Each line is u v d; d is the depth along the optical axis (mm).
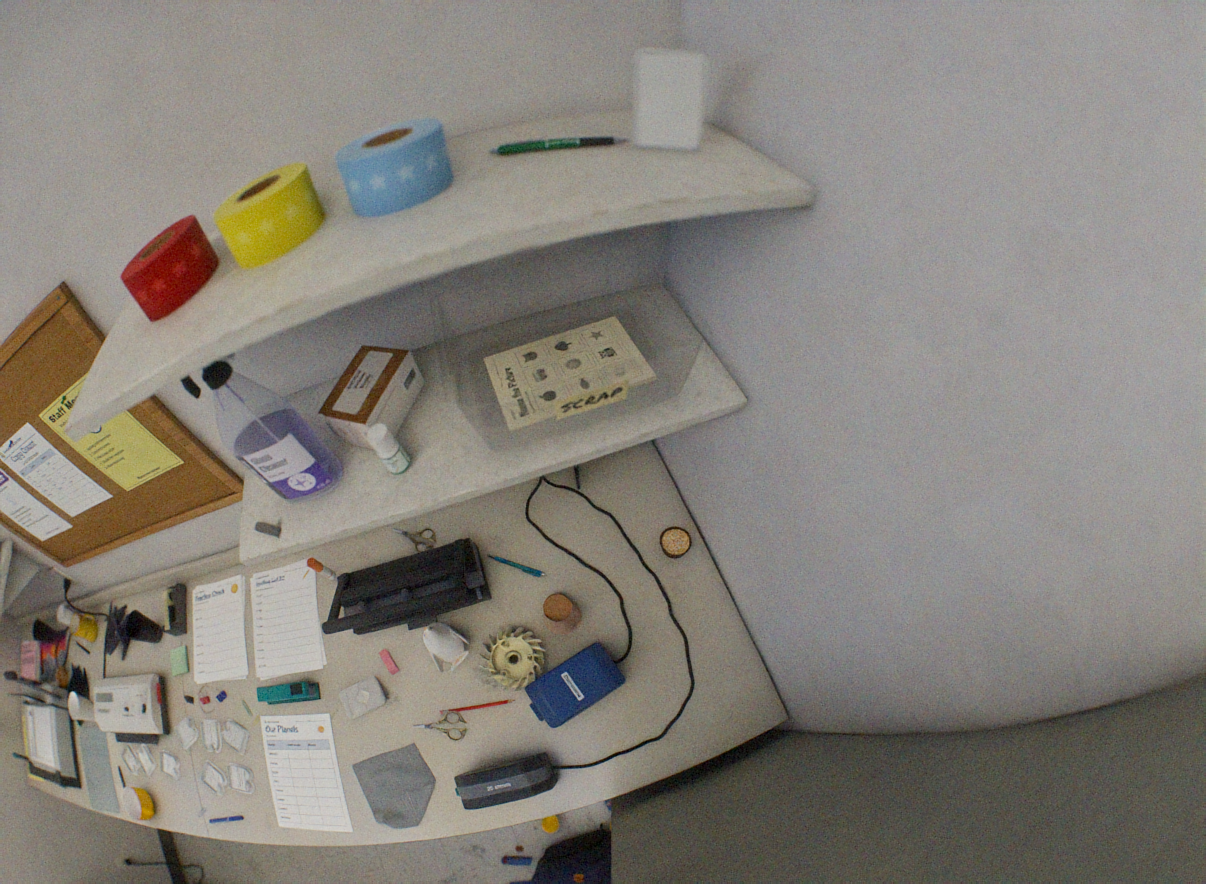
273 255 300
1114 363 137
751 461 659
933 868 129
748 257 499
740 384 623
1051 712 186
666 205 316
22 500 400
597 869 880
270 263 301
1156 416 112
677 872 307
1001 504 250
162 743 583
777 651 734
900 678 400
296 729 691
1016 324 206
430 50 350
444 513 1014
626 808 642
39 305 257
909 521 362
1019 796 133
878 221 296
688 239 623
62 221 229
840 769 400
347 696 743
